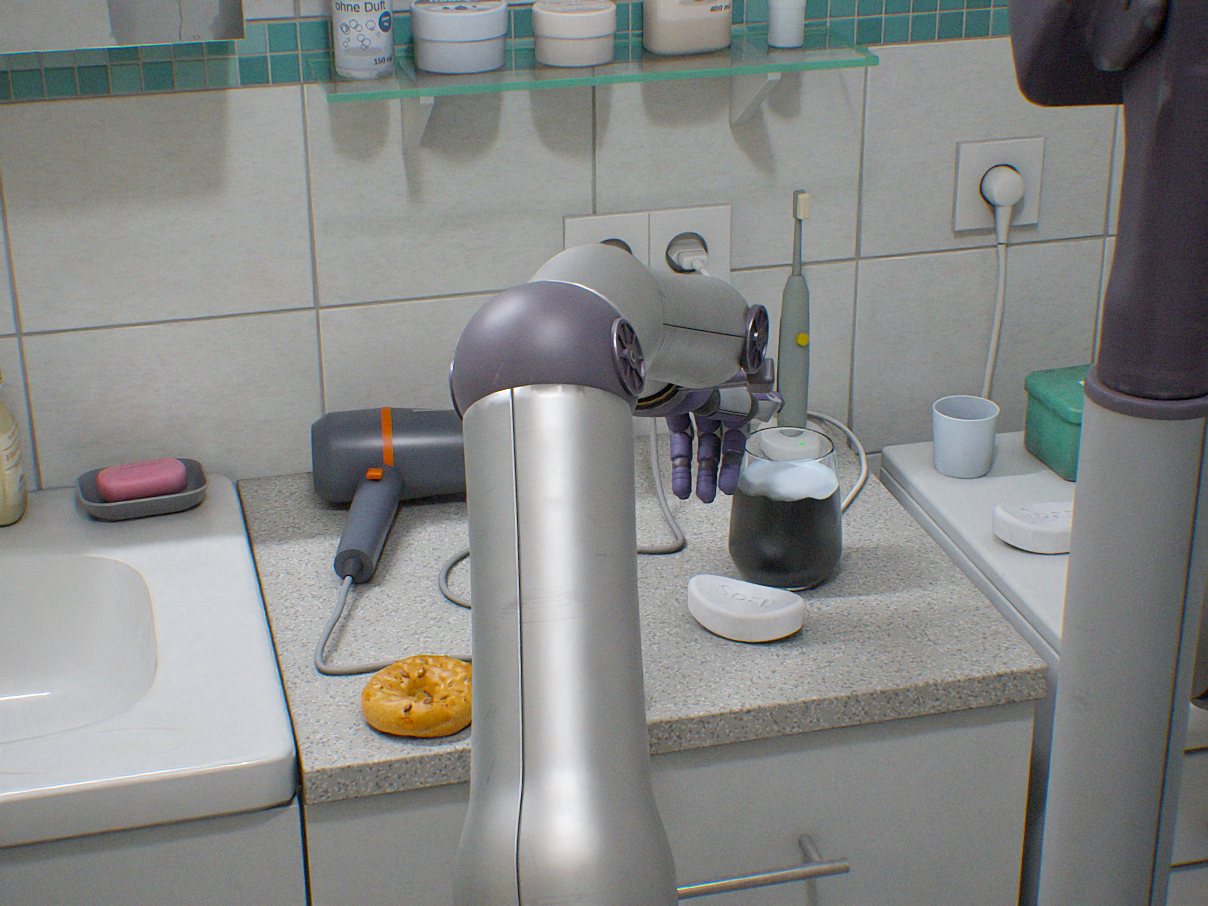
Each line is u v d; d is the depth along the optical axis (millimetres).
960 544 1799
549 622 970
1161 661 805
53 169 1729
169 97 1730
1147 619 797
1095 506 791
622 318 1050
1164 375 761
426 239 1835
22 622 1733
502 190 1835
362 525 1700
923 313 1990
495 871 923
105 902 1446
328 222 1806
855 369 1995
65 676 1740
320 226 1806
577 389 1018
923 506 1872
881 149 1912
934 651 1580
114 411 1824
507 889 917
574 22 1689
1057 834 855
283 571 1708
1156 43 723
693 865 1562
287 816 1456
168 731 1458
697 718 1499
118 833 1427
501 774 949
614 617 982
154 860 1443
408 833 1487
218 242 1789
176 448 1852
